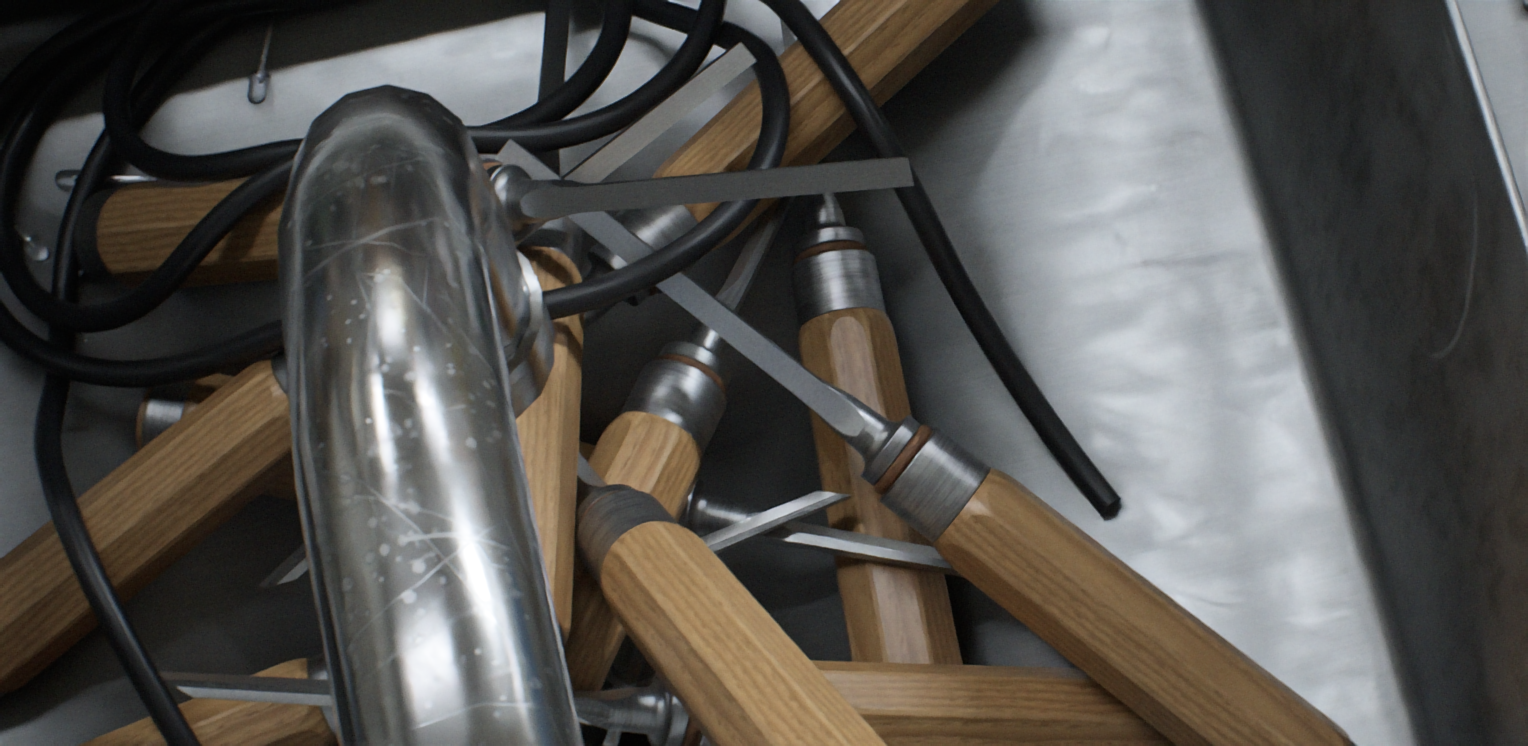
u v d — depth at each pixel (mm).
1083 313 792
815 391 714
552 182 693
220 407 719
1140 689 710
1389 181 693
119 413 772
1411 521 734
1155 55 814
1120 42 815
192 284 756
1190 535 775
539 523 668
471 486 270
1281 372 789
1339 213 739
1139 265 796
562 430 689
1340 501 779
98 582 709
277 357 721
